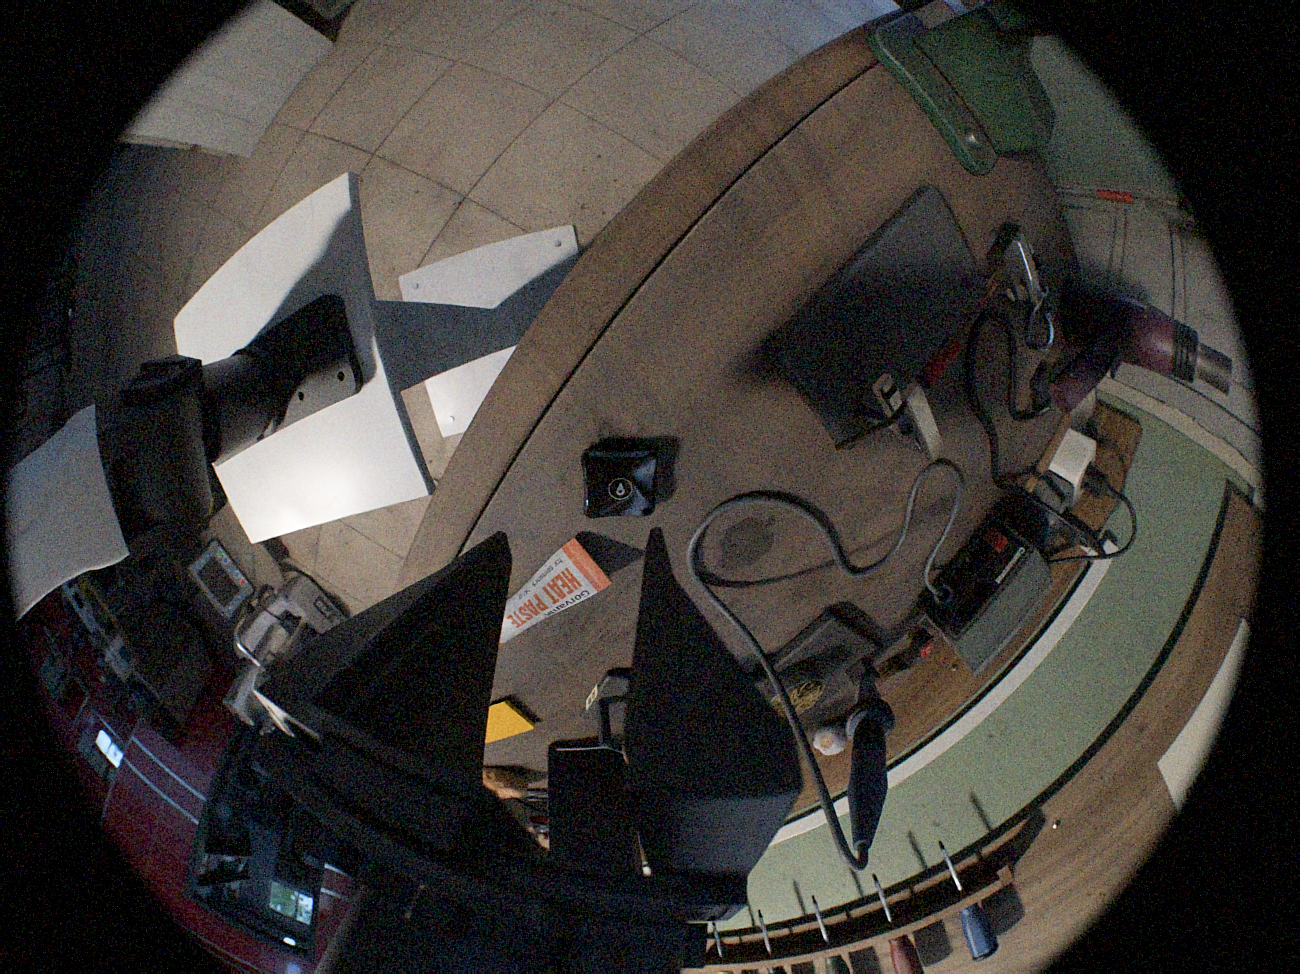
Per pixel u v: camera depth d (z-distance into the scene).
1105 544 0.181
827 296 0.138
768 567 0.232
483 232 0.750
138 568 0.772
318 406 0.170
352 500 0.214
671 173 0.118
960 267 0.128
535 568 0.208
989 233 0.126
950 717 0.300
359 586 1.233
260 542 1.059
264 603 1.118
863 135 0.103
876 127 0.098
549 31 0.405
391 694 0.058
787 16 0.350
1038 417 0.210
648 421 0.175
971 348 0.166
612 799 0.280
